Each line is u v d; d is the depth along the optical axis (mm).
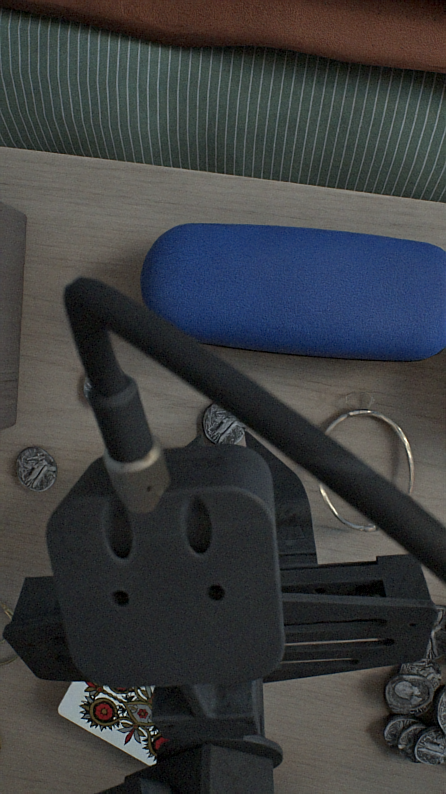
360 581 187
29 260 289
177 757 158
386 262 240
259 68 441
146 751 297
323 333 243
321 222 276
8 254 270
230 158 491
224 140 476
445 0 406
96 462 122
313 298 241
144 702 294
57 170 283
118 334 74
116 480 98
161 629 110
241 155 486
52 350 294
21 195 286
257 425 67
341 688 301
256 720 142
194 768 150
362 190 497
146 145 493
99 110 472
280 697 304
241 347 258
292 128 462
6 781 324
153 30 433
